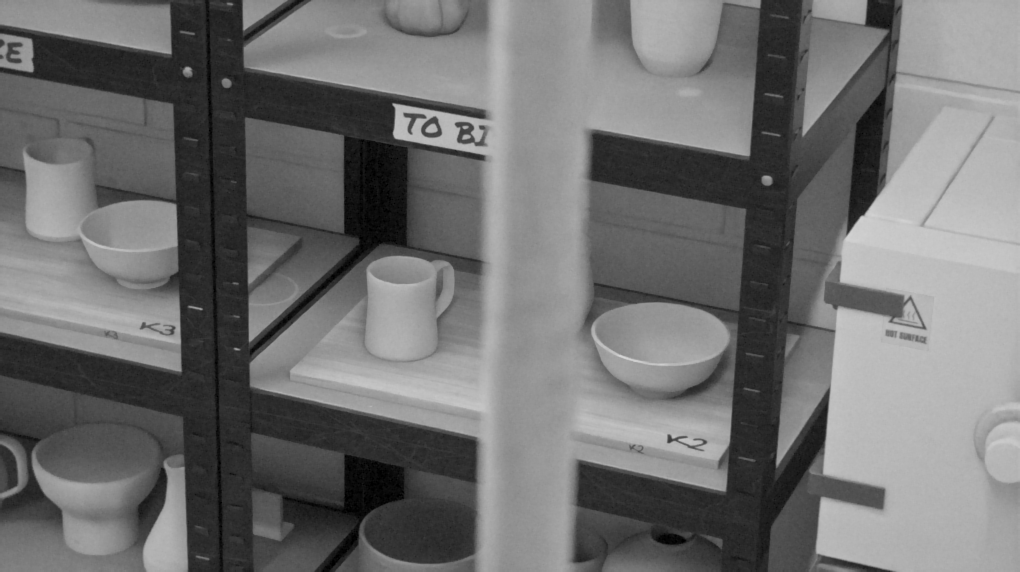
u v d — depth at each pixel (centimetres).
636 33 264.9
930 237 241.7
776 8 240.8
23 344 290.4
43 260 305.3
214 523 290.0
